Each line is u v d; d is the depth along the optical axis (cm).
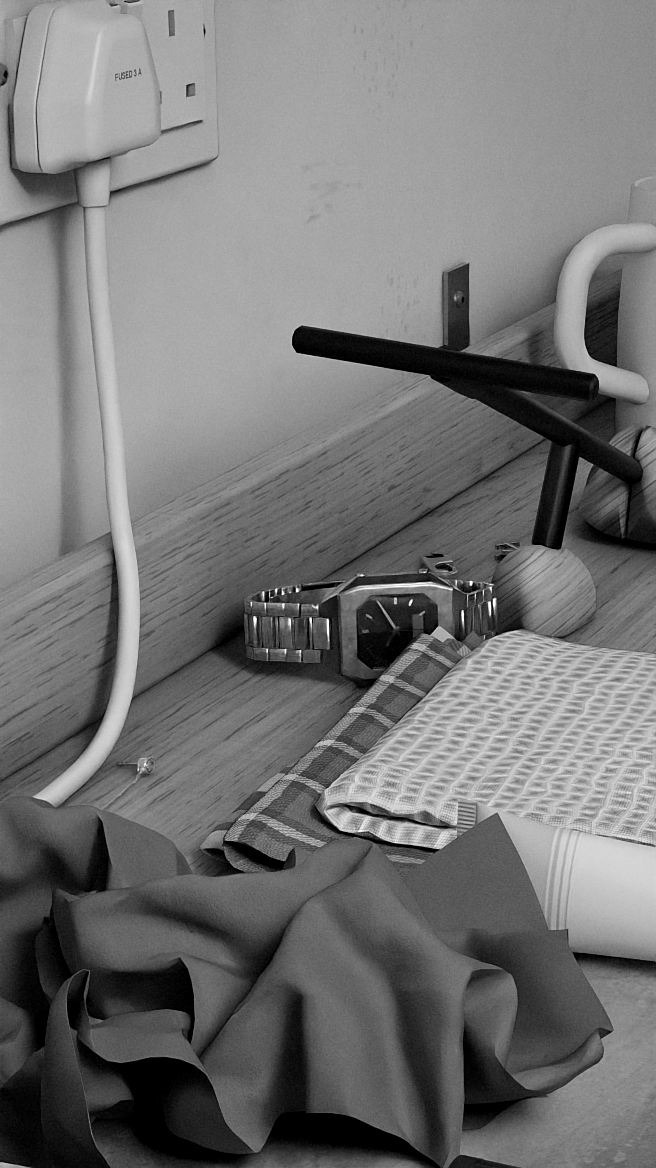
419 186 108.3
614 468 95.7
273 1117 57.6
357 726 77.8
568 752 74.7
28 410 83.7
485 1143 58.1
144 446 90.5
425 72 107.6
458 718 77.4
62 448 85.7
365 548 99.7
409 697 80.8
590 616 91.4
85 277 85.9
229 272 94.6
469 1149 57.9
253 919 59.1
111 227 87.0
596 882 64.9
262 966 59.5
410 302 108.7
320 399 102.2
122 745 81.6
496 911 64.6
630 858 65.0
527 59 117.0
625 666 81.5
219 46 92.1
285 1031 57.1
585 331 118.0
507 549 98.3
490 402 82.4
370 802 71.4
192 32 88.5
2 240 81.3
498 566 90.4
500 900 64.8
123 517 82.8
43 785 78.6
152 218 89.3
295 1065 57.3
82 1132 54.2
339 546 97.6
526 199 118.7
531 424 86.4
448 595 85.6
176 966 58.5
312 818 72.4
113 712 80.3
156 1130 58.9
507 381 77.4
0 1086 59.8
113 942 59.0
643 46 130.0
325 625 85.7
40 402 84.3
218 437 95.2
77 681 81.9
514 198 117.4
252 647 86.9
